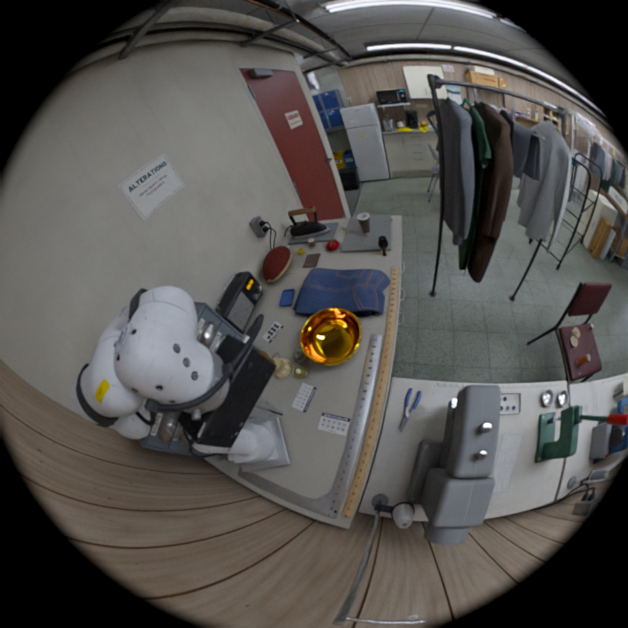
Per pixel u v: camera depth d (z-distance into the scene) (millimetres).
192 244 706
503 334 1249
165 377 131
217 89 572
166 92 366
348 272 860
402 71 1734
